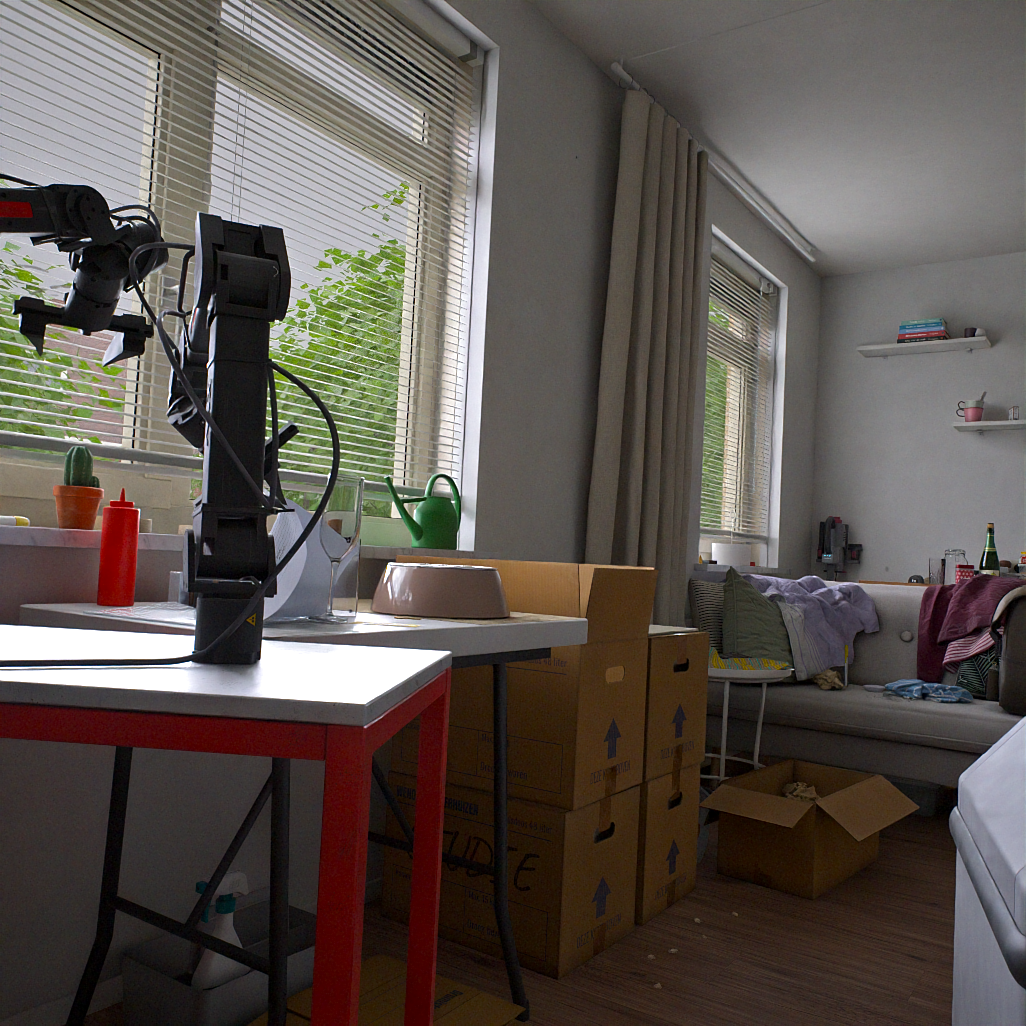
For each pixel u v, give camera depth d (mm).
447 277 2517
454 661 1496
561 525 2903
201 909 1371
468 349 2585
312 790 2052
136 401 1881
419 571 1592
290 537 1289
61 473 1725
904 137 3435
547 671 1907
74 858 1598
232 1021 1519
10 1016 1511
